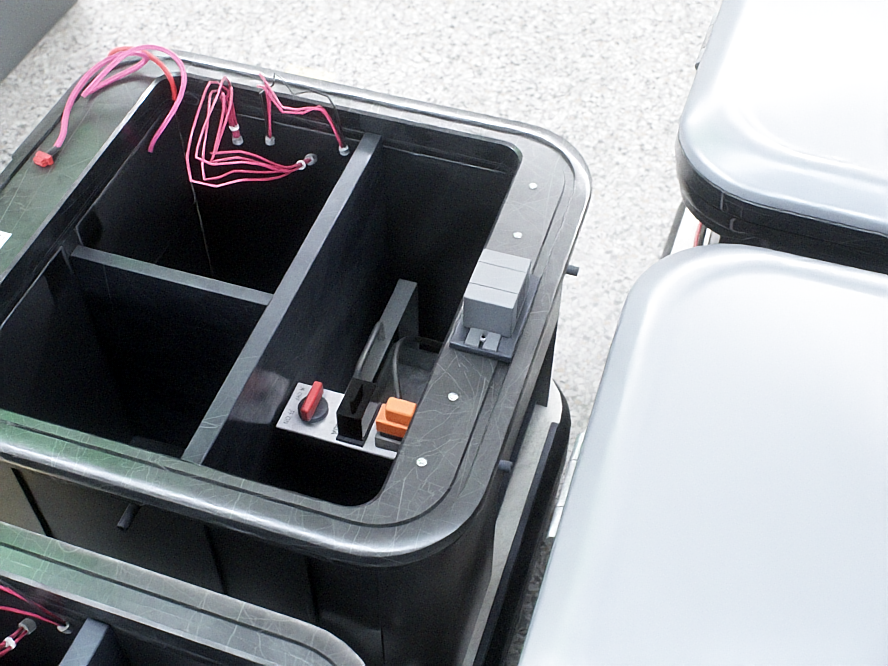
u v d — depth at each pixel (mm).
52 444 926
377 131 1204
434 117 1190
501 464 963
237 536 942
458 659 1156
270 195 1334
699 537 790
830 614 747
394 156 1223
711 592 761
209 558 983
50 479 975
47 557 856
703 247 994
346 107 1196
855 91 1098
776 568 769
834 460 824
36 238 1076
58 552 859
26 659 990
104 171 1165
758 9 1196
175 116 1284
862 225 1035
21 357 1101
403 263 1349
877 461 822
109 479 900
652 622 751
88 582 847
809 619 745
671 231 1645
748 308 927
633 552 787
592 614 756
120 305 1178
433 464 909
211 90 1237
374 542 864
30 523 1062
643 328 920
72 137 1163
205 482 902
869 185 1028
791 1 1204
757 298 935
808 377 874
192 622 822
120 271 1132
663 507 808
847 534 785
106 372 1273
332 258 1141
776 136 1069
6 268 1046
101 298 1180
